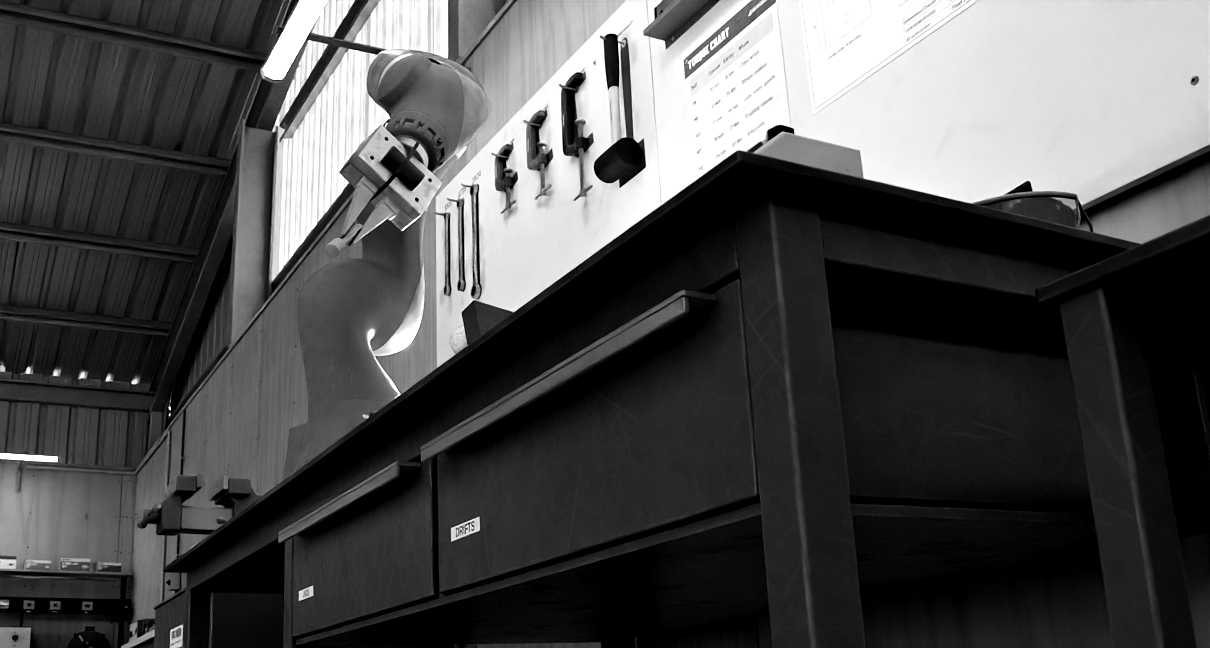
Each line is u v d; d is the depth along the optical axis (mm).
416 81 1789
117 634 8182
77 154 6839
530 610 1581
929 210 997
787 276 922
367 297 2146
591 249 2638
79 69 6289
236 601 3037
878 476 1003
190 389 7975
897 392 1042
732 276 980
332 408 2087
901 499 1011
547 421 1240
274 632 3062
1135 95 1431
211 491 2783
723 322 979
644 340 1083
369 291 2151
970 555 1268
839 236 970
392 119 1768
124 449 8818
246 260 6230
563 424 1208
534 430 1265
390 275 2205
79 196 7137
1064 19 1539
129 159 6839
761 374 923
